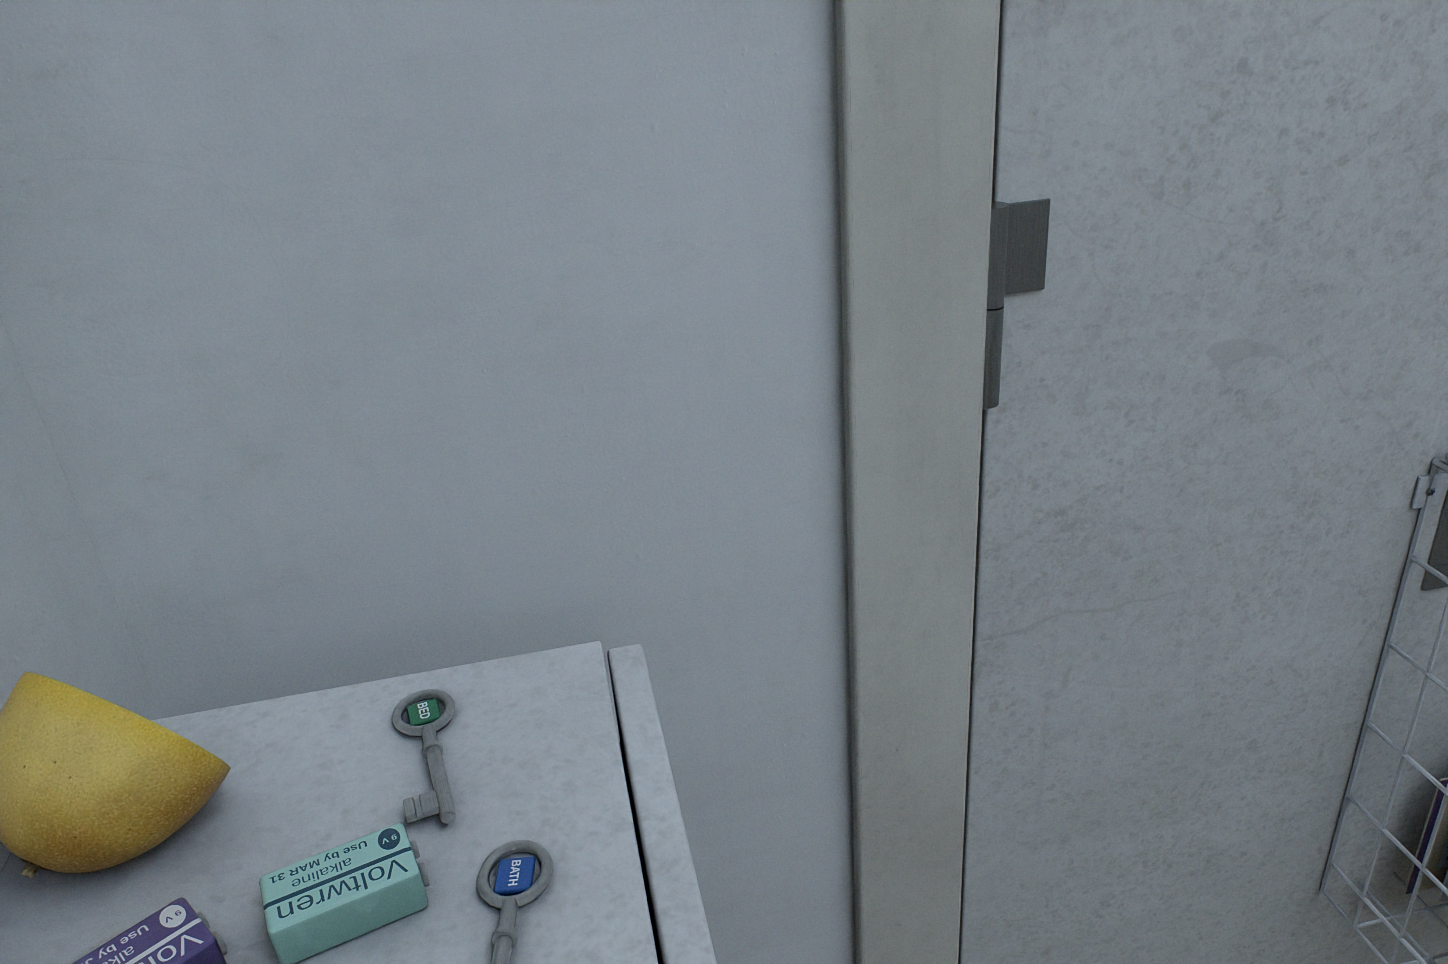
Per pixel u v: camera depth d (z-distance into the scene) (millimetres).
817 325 515
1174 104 501
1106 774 695
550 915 343
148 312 451
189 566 506
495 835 375
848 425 530
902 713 617
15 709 350
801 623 592
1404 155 537
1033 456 573
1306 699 701
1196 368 569
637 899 346
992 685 640
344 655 543
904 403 527
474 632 553
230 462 487
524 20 430
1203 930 790
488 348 487
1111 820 716
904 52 452
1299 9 492
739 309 503
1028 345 542
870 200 478
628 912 342
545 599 552
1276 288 556
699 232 483
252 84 421
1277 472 611
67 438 468
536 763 406
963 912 728
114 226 434
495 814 384
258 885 363
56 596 450
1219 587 642
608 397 510
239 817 392
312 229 450
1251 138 516
